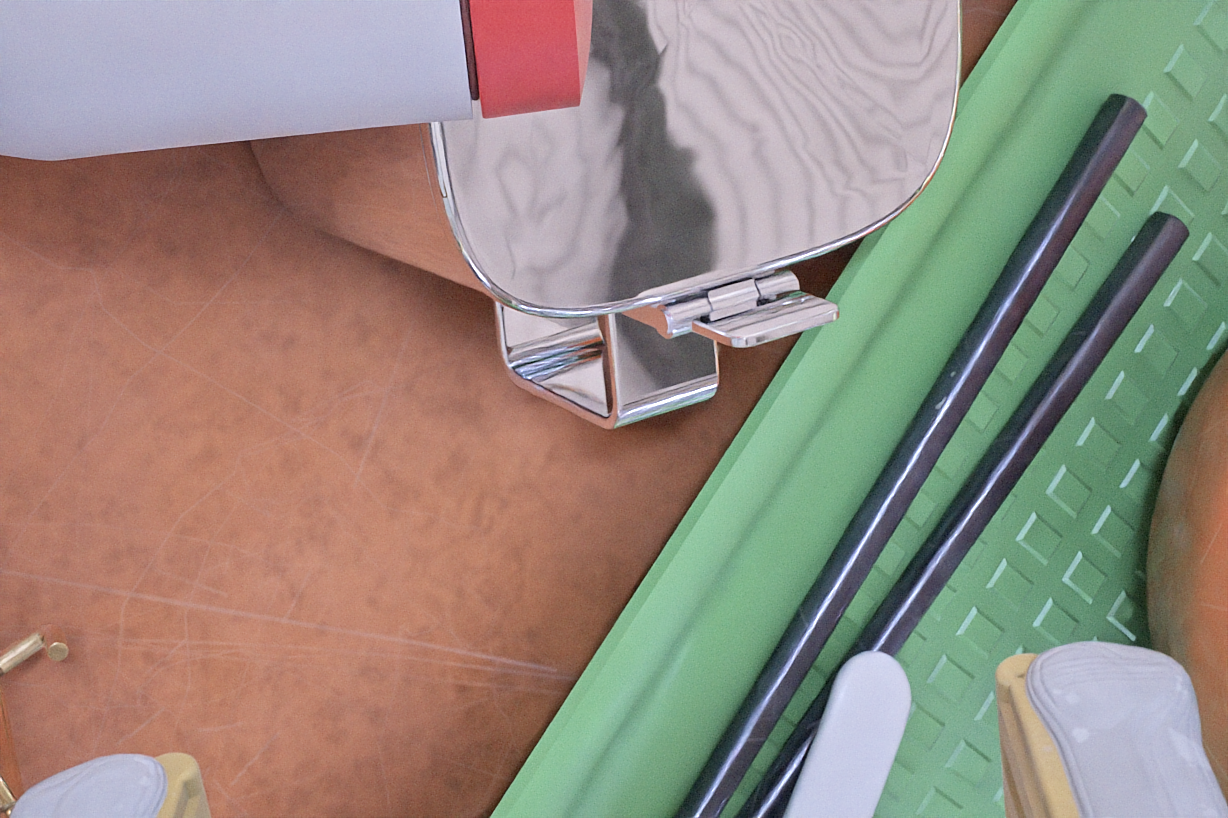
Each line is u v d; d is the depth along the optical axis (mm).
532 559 442
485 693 443
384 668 431
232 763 420
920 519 479
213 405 402
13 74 290
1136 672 174
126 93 293
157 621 406
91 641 400
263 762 423
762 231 364
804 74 361
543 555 443
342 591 423
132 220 387
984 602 494
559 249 347
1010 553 494
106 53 289
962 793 504
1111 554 509
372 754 434
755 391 459
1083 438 497
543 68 296
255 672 418
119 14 288
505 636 443
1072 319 488
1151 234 486
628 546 452
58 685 399
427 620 433
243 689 417
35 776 401
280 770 425
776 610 466
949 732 498
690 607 433
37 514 390
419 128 336
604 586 451
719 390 454
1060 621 505
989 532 490
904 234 437
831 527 468
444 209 337
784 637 466
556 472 440
